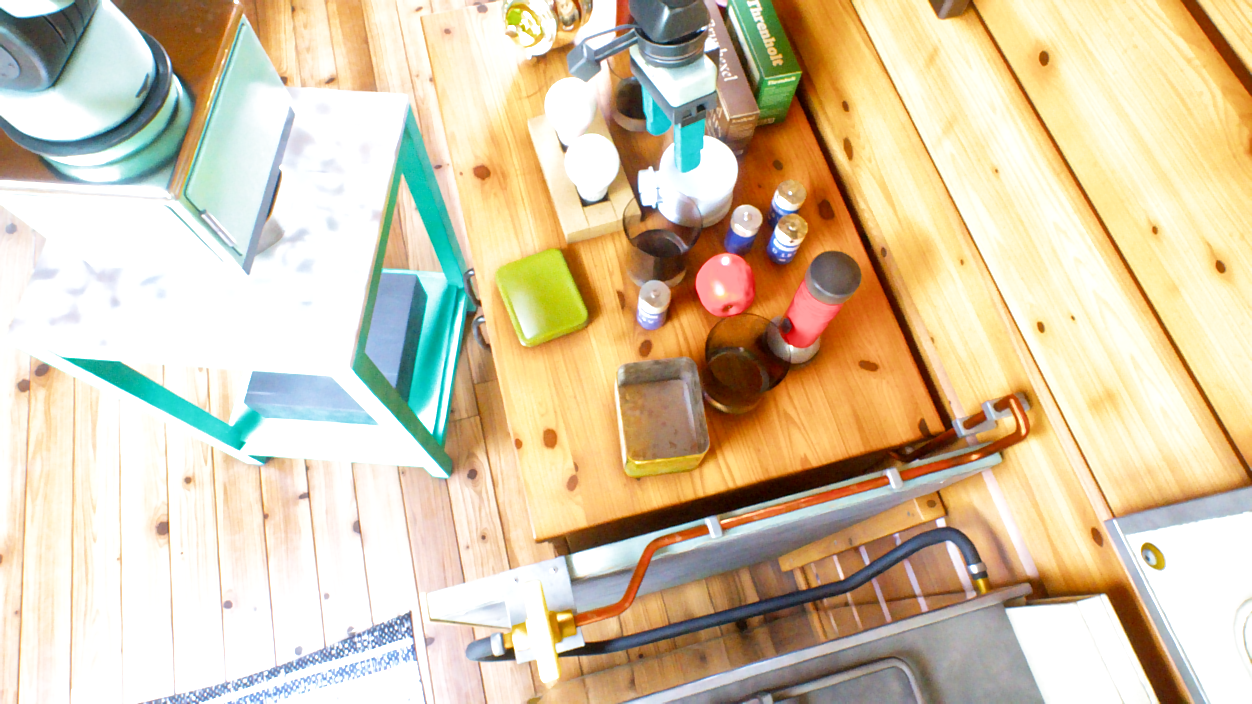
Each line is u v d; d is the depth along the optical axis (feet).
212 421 4.348
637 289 2.764
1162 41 1.513
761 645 2.774
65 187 2.352
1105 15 1.631
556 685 4.201
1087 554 2.097
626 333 2.695
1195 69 1.459
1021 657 2.126
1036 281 2.045
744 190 2.940
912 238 2.608
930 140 2.373
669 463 2.352
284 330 3.016
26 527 4.926
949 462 2.311
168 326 3.014
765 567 4.915
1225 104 1.417
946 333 2.537
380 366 4.532
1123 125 1.651
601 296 2.750
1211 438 1.627
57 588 4.784
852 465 3.079
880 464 3.291
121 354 3.043
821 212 2.908
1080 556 2.128
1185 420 1.674
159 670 4.612
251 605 4.767
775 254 2.766
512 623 2.130
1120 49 1.614
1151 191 1.620
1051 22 1.782
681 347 2.678
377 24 6.644
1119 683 1.804
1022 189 2.015
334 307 3.060
